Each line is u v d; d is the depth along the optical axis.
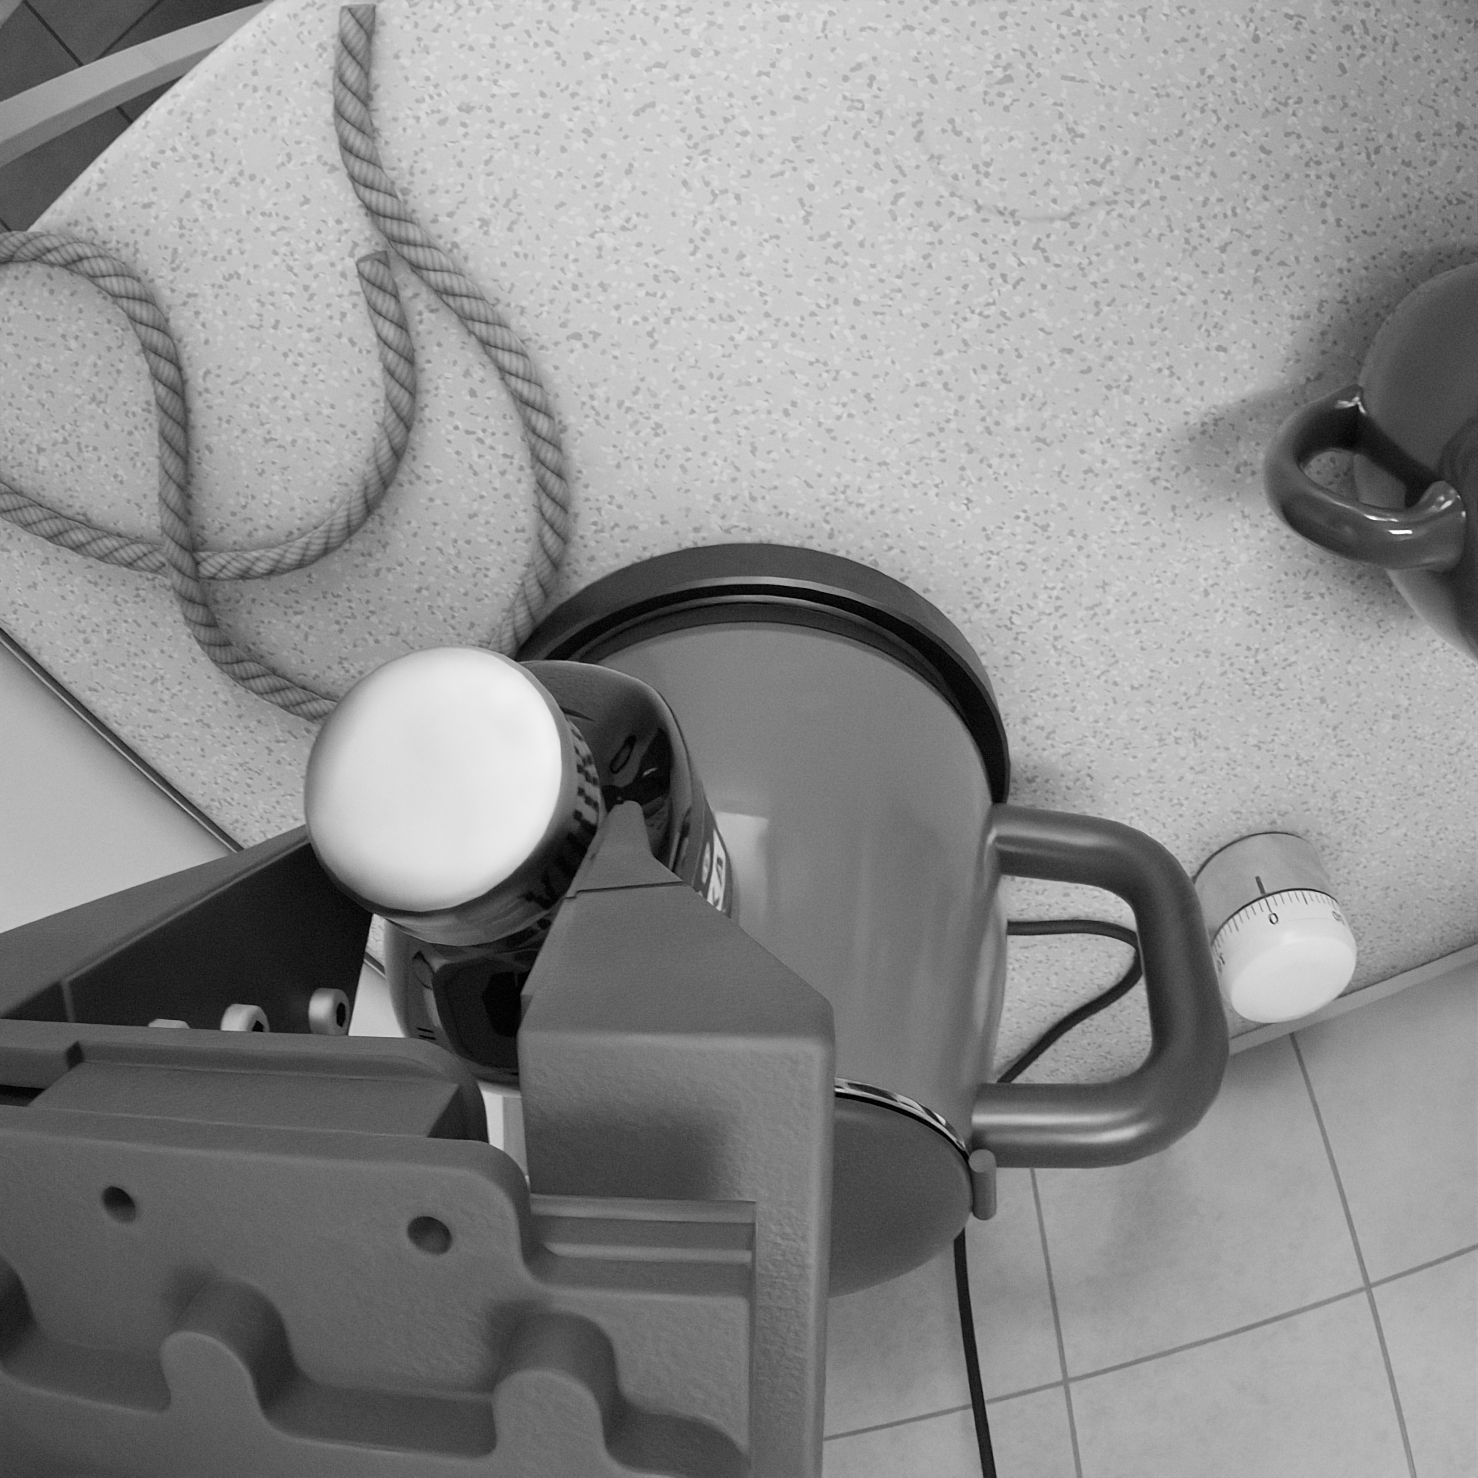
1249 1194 0.557
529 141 0.269
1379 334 0.301
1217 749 0.453
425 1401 0.064
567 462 0.351
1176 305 0.313
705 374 0.331
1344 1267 0.511
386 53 0.241
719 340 0.322
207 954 0.109
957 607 0.401
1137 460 0.357
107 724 0.412
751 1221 0.071
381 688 0.127
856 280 0.309
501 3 0.235
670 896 0.108
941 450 0.354
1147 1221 0.578
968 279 0.309
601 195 0.284
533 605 0.380
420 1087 0.072
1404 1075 0.546
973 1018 0.333
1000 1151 0.327
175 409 0.309
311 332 0.306
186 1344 0.058
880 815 0.329
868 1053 0.300
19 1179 0.062
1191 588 0.395
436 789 0.125
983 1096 0.331
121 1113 0.067
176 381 0.303
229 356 0.307
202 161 0.256
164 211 0.265
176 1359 0.059
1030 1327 0.578
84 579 0.360
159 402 0.306
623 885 0.112
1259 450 0.352
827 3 0.242
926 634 0.382
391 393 0.316
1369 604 0.399
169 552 0.338
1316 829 0.489
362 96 0.245
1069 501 0.369
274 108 0.248
